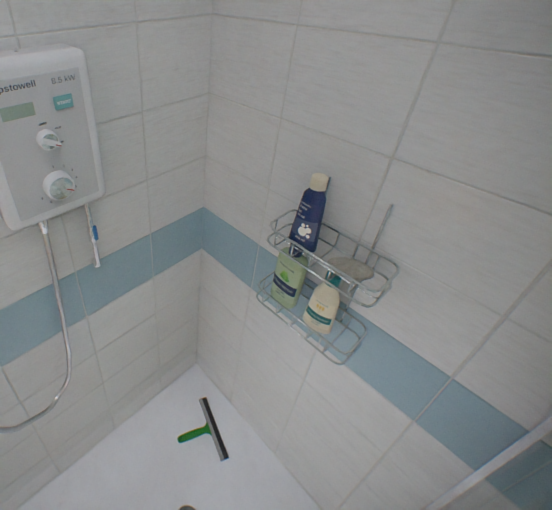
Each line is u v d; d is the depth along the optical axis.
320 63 0.666
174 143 0.951
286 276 0.842
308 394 1.081
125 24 0.711
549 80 0.435
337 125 0.685
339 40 0.623
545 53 0.430
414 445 0.818
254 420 1.447
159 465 1.379
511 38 0.449
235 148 0.945
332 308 0.776
